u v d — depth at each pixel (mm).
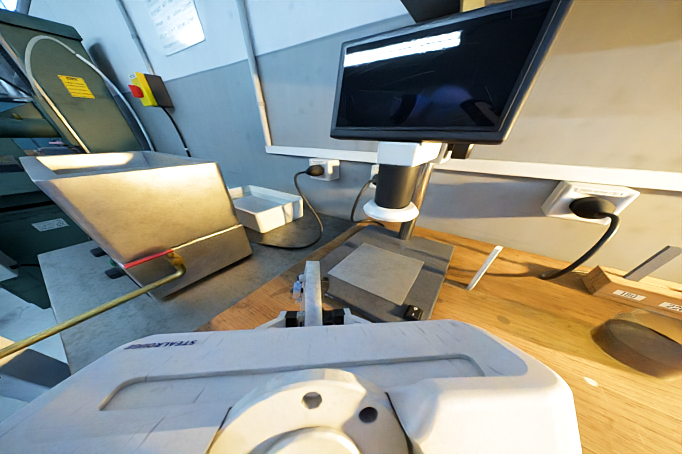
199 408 63
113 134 1106
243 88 625
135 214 265
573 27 262
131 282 378
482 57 144
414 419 58
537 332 248
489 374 79
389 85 181
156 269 310
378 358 89
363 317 265
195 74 713
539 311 277
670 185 275
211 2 530
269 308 277
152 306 327
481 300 295
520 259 392
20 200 846
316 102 516
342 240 453
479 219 449
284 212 595
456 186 439
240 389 74
